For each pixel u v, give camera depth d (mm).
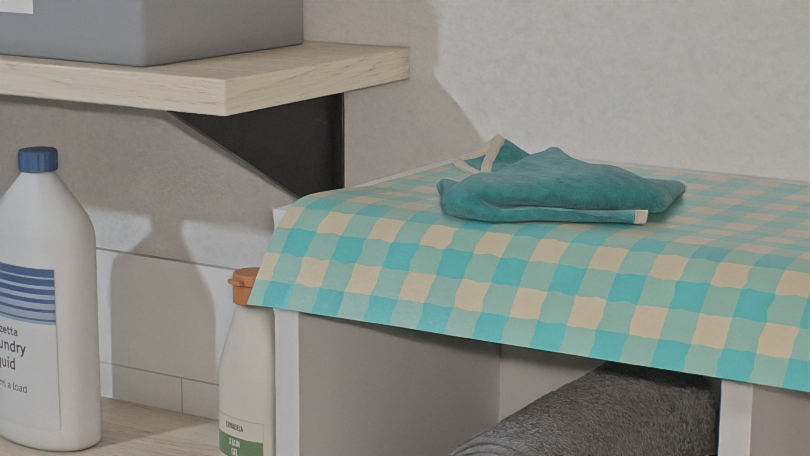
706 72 1212
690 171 1219
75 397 1390
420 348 1223
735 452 953
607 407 1132
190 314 1477
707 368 904
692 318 921
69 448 1397
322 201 1080
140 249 1503
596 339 939
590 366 1289
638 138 1247
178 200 1472
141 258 1495
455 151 1326
